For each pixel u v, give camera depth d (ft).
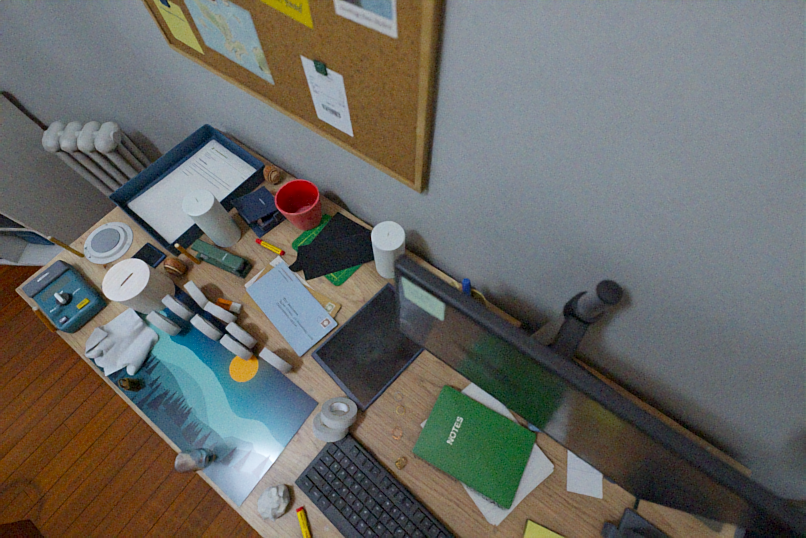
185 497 4.391
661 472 1.379
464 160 1.874
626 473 1.678
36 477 4.468
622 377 2.620
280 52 2.035
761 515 1.125
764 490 1.108
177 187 3.269
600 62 1.130
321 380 2.610
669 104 1.102
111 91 4.050
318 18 1.656
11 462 4.533
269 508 2.170
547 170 1.592
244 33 2.094
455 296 1.373
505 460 2.324
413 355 2.657
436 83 1.595
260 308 2.815
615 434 1.366
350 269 2.963
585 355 2.710
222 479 2.337
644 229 1.514
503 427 2.406
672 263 1.559
